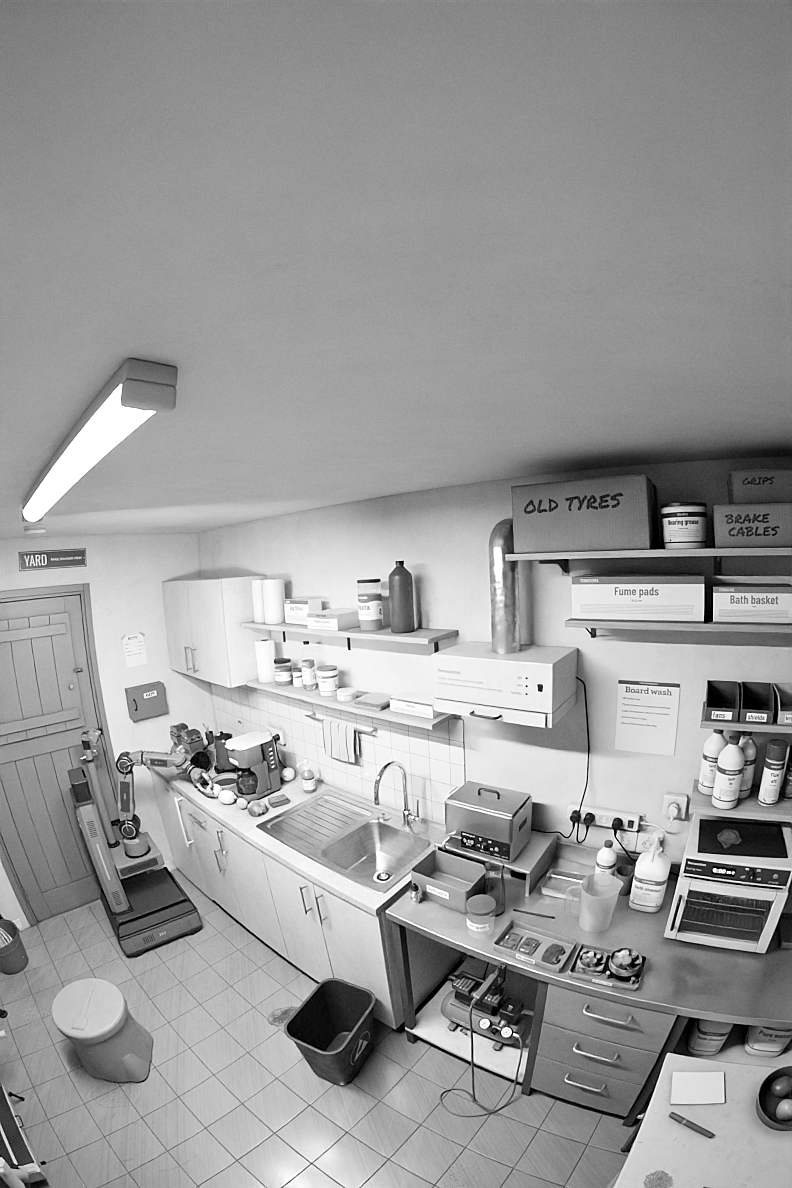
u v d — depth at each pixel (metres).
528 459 1.308
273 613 2.258
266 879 1.813
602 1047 0.931
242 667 2.387
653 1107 0.594
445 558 1.834
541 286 0.405
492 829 1.477
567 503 1.243
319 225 0.296
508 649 1.521
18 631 1.931
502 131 0.201
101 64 0.093
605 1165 0.717
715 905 1.080
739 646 1.234
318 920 1.617
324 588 2.253
